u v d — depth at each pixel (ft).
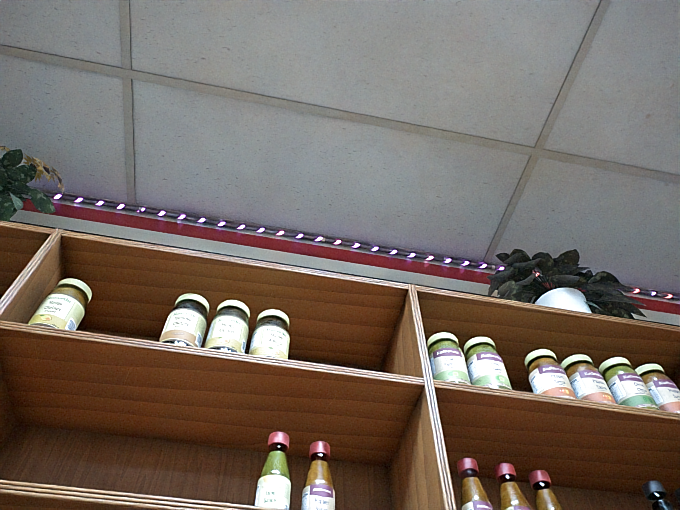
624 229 5.866
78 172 5.454
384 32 4.641
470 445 3.627
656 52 4.742
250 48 4.723
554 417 3.445
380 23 4.597
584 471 3.812
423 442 3.116
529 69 4.832
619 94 4.969
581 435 3.559
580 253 6.062
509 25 4.609
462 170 5.439
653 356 4.434
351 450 3.662
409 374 3.623
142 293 4.029
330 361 4.472
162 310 4.132
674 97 4.985
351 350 4.394
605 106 5.037
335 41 4.687
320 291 4.016
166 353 3.094
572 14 4.558
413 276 5.727
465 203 5.671
